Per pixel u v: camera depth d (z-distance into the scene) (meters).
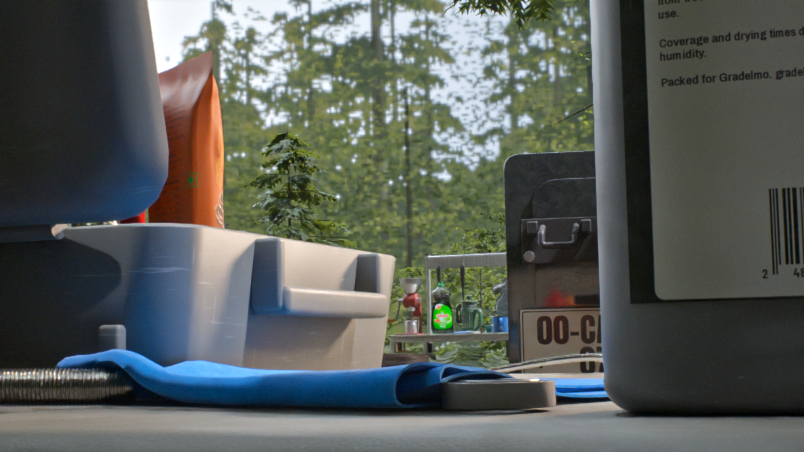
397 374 0.356
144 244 0.499
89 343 0.508
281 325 0.579
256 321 0.557
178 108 0.803
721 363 0.315
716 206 0.317
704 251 0.317
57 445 0.315
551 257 2.737
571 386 0.411
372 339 0.678
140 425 0.329
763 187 0.315
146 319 0.501
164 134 0.482
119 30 0.467
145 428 0.316
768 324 0.312
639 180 0.326
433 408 0.391
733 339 0.314
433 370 0.363
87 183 0.479
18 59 0.484
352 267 0.648
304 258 0.596
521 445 0.275
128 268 0.501
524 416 0.336
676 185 0.321
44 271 0.514
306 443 0.293
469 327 6.771
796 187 0.313
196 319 0.512
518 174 2.774
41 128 0.487
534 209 2.756
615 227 0.330
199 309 0.513
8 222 0.503
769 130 0.315
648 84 0.326
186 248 0.505
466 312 6.781
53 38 0.475
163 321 0.502
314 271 0.607
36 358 0.517
